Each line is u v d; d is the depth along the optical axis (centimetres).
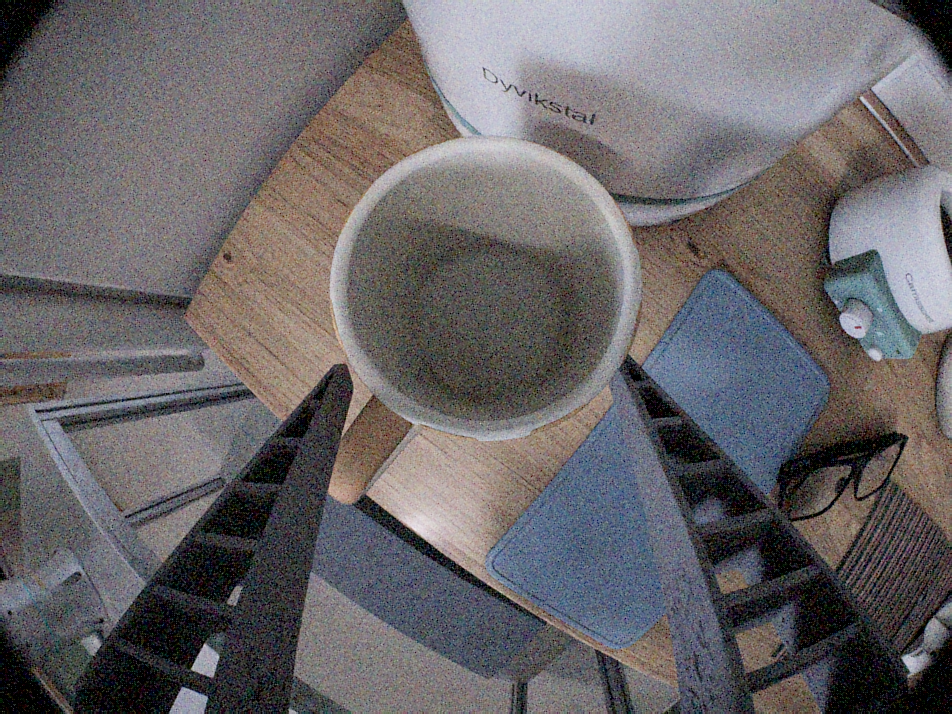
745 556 7.4
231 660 5.0
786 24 5.9
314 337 30.9
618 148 15.5
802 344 27.0
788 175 26.8
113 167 18.7
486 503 29.8
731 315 27.5
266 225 31.3
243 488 8.6
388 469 30.5
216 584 7.7
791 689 26.5
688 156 14.7
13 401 112.0
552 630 105.0
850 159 25.8
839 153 25.9
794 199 26.8
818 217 26.5
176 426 133.3
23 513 39.3
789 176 26.8
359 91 30.4
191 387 82.1
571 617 29.0
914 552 24.6
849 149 25.7
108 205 20.2
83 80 12.3
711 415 27.8
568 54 10.6
